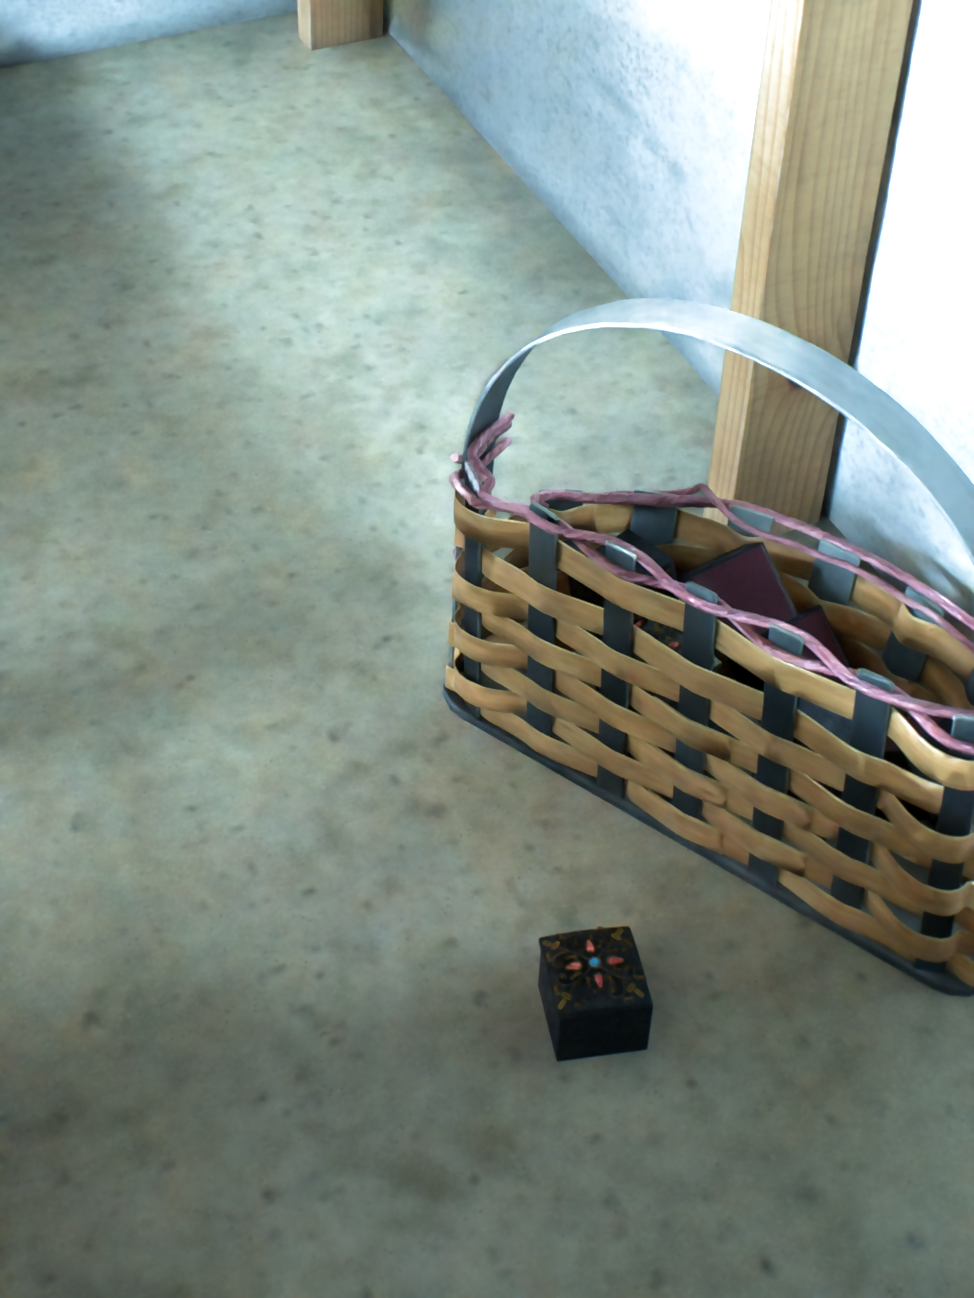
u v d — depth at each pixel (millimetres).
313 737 1453
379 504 1652
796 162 1388
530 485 1672
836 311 1495
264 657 1515
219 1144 1200
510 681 1403
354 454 1702
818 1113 1219
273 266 1919
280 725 1462
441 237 1960
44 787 1415
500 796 1411
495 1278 1137
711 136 1662
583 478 1680
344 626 1542
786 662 1192
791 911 1336
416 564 1596
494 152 2084
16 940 1314
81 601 1561
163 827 1388
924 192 1404
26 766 1430
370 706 1477
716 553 1458
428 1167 1190
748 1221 1164
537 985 1289
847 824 1246
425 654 1519
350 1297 1127
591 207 1909
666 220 1774
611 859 1369
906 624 1376
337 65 2225
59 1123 1211
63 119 2130
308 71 2214
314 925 1325
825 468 1600
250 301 1874
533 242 1954
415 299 1879
